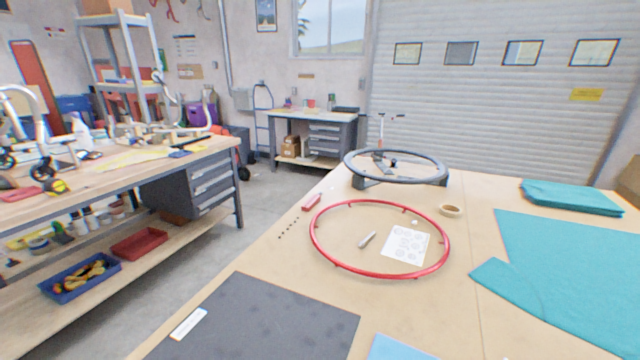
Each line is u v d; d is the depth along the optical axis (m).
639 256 0.951
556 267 0.894
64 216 2.818
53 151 1.855
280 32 3.717
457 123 3.216
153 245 1.962
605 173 2.870
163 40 4.597
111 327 1.641
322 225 1.122
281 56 3.845
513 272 0.870
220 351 0.620
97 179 1.439
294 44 3.836
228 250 2.331
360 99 3.623
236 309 0.726
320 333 0.664
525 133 2.976
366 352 0.627
